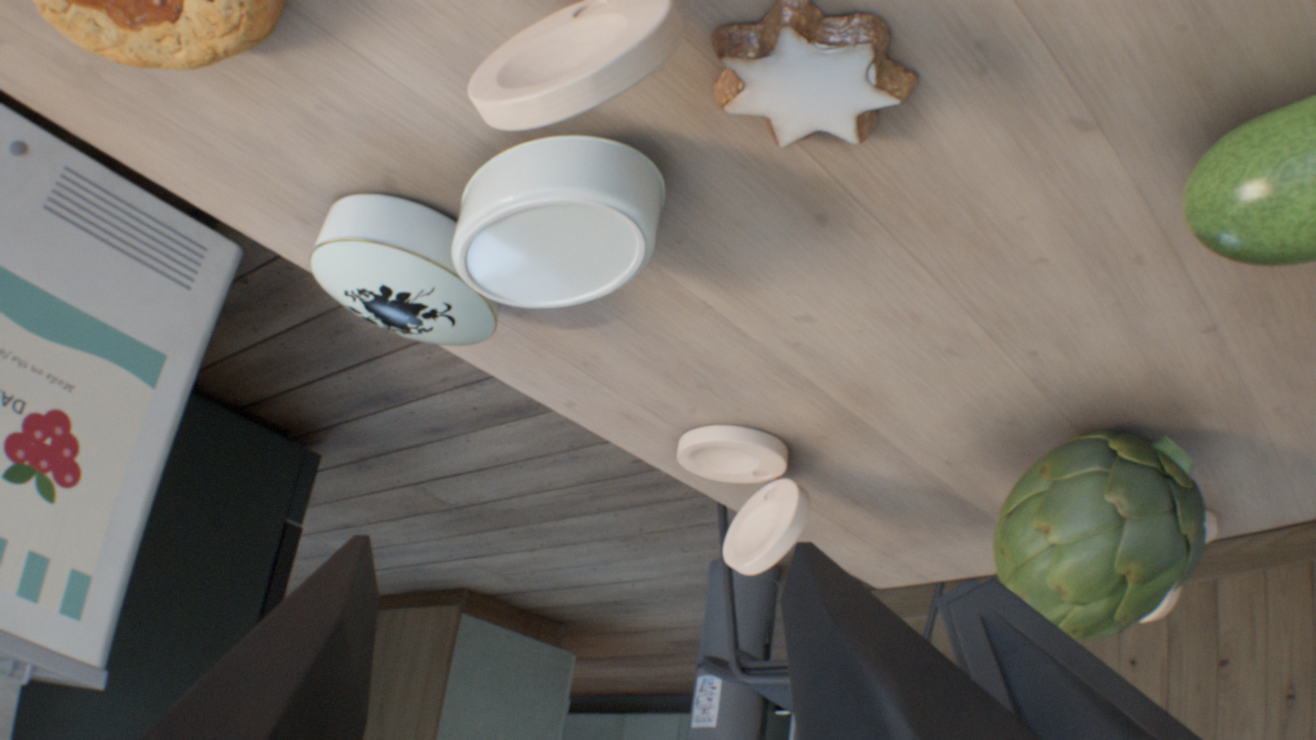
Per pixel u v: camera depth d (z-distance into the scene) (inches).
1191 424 18.19
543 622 157.17
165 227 63.48
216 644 90.24
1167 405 17.68
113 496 57.19
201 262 65.17
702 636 117.30
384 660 150.29
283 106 13.57
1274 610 91.15
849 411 19.52
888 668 3.36
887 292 15.83
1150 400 17.61
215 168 15.01
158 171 15.21
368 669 4.02
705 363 18.59
